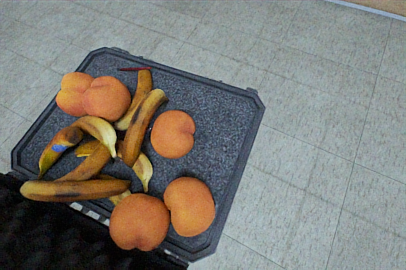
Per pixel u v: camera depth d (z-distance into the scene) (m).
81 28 0.762
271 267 0.440
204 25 0.730
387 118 0.555
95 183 0.311
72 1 0.826
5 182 0.378
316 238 0.456
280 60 0.651
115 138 0.335
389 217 0.464
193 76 0.465
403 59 0.625
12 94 0.662
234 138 0.407
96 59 0.509
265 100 0.598
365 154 0.521
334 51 0.652
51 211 0.355
